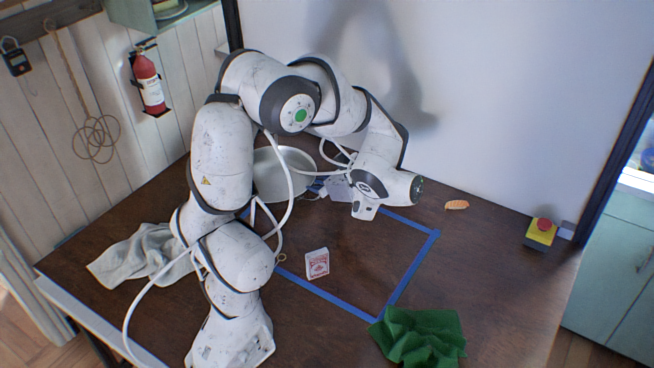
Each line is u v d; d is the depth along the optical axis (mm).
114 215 1508
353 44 1465
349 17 1417
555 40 1134
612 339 1905
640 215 1543
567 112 1217
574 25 1093
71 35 1661
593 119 1191
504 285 1279
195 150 820
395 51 1397
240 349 1082
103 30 1753
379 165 1106
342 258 1360
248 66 817
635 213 1549
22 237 1776
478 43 1244
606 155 1225
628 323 1816
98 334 1226
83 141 1850
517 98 1271
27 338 2136
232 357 1073
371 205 1249
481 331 1180
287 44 1615
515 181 1424
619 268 1701
